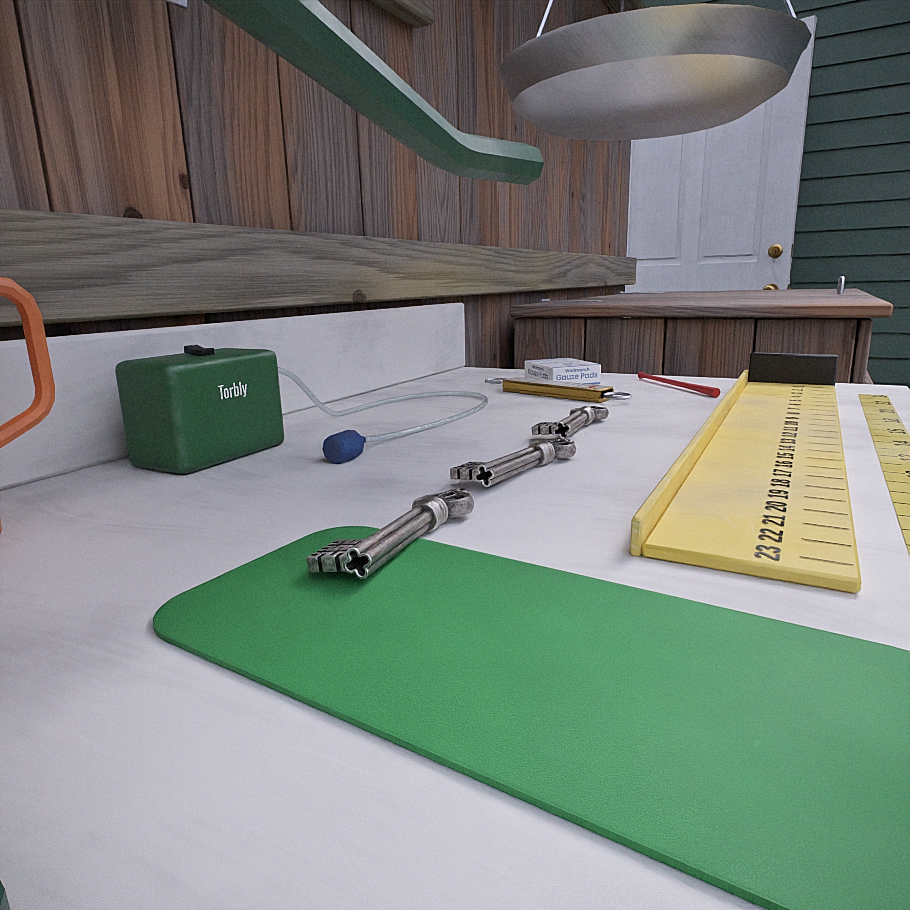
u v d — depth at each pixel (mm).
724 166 2930
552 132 662
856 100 2812
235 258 687
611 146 1927
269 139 760
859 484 453
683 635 263
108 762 205
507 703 223
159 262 609
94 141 579
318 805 186
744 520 371
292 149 793
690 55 494
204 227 649
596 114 594
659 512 380
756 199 2874
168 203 650
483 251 1190
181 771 201
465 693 229
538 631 268
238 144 721
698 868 159
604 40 500
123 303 581
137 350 576
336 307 896
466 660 249
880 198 2850
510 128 1317
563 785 186
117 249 571
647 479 477
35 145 536
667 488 396
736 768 191
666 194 3122
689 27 484
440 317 1037
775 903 150
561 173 1595
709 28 485
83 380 536
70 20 551
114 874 166
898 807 176
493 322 1341
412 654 254
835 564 312
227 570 342
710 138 2948
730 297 1458
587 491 454
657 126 648
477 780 194
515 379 867
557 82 544
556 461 531
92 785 196
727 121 634
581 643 259
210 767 202
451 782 193
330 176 859
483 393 861
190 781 196
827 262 3005
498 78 1249
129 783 196
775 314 1079
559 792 184
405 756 204
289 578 323
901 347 2945
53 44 541
